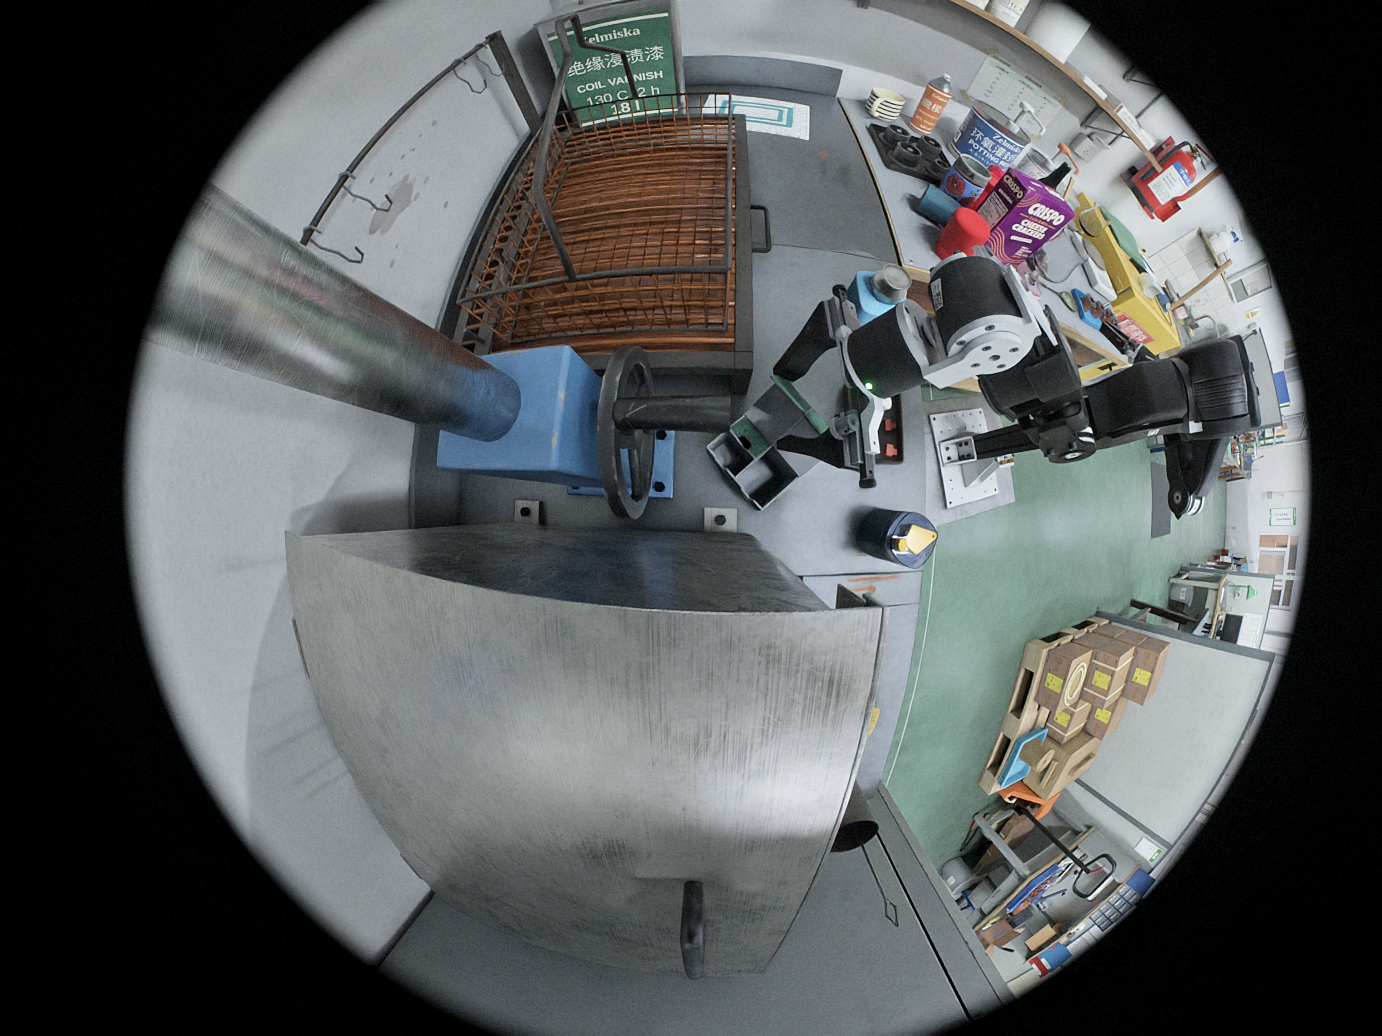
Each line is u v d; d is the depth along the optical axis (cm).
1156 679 49.1
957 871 93.7
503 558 17.2
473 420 13.2
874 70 36.1
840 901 22.0
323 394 5.7
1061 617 118.9
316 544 10.6
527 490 43.2
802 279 44.6
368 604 10.5
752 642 10.4
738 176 36.3
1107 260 42.9
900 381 20.0
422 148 18.2
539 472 17.6
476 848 9.6
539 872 9.6
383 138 11.3
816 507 43.0
